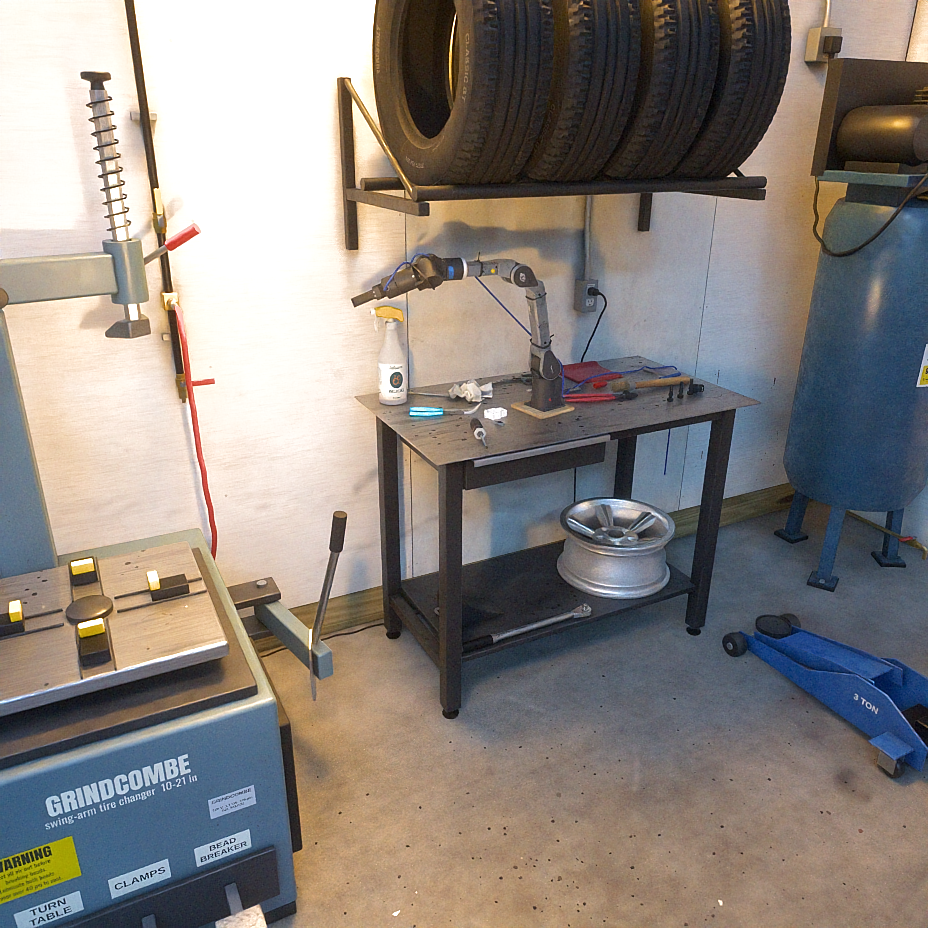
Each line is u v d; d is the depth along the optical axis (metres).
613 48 1.776
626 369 2.766
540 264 2.651
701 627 2.838
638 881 1.884
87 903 1.533
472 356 2.657
